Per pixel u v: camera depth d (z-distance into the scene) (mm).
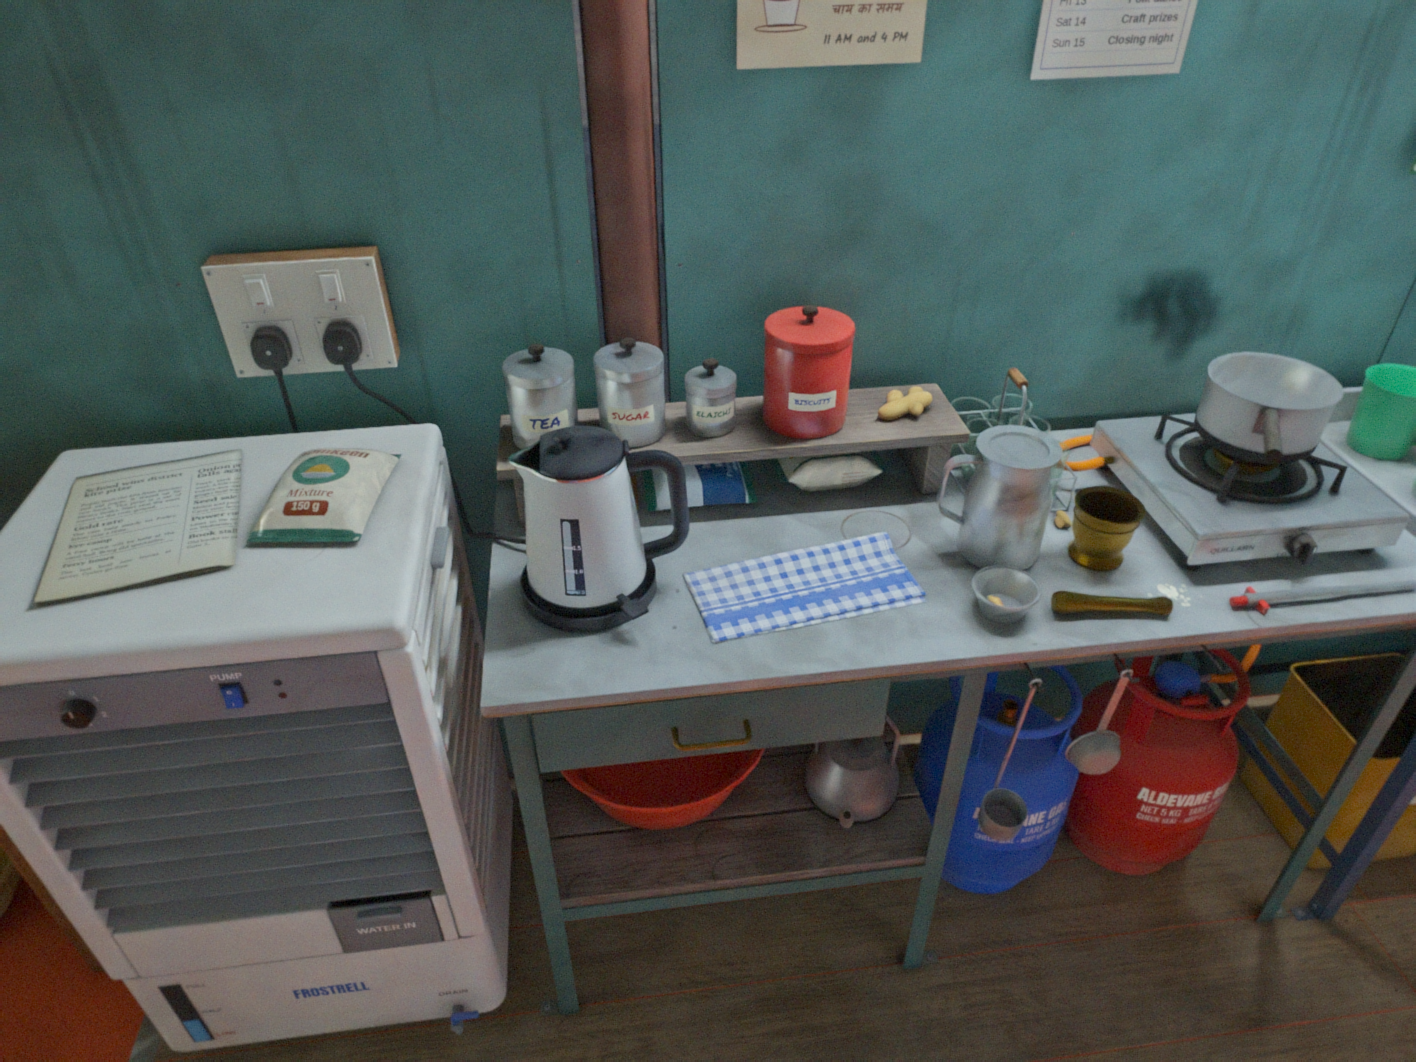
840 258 1417
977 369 1559
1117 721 1668
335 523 1149
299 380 1422
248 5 1137
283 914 1314
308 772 1164
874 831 1506
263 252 1295
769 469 1530
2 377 1362
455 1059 1544
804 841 1493
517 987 1638
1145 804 1639
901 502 1452
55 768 1116
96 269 1292
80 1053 1560
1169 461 1398
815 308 1331
